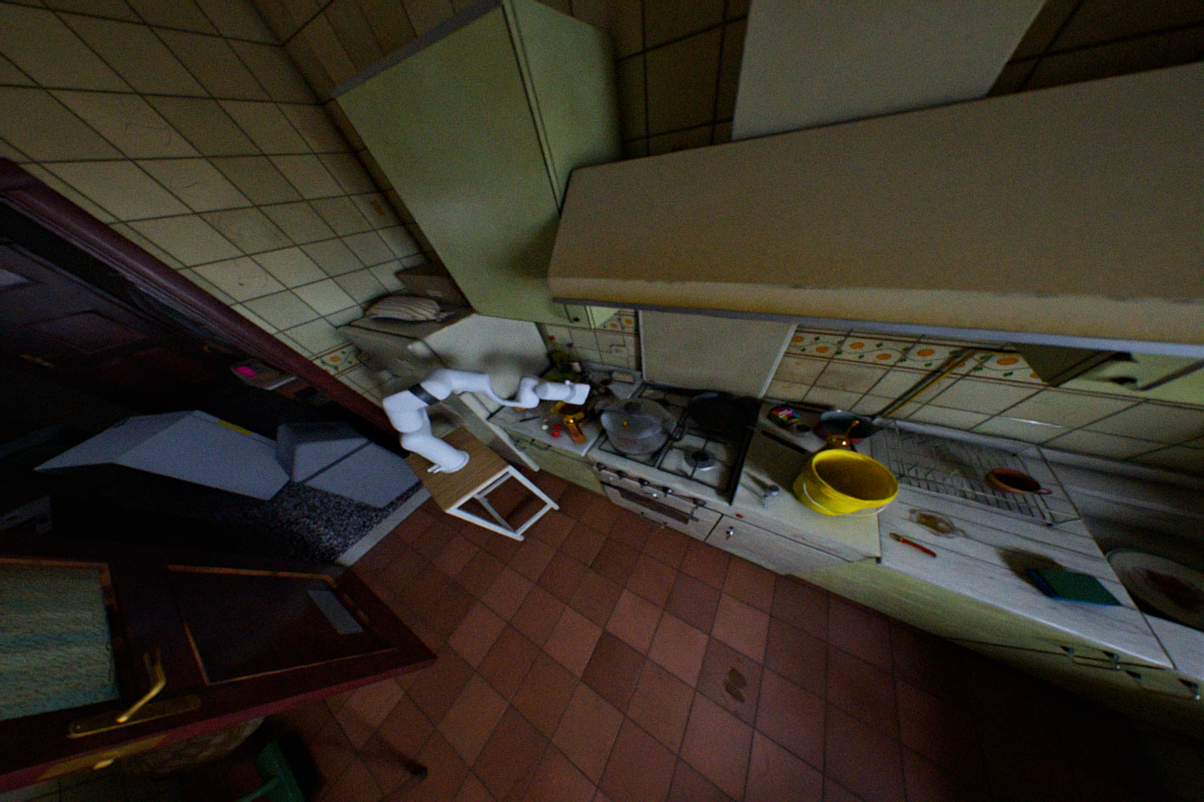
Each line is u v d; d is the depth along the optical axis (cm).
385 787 97.1
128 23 68.5
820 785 87.3
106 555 85.8
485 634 127.3
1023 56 40.5
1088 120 28.7
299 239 103.1
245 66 83.3
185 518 179.1
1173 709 69.2
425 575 150.6
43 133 64.8
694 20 50.3
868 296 37.2
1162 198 26.9
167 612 78.6
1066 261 29.5
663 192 48.5
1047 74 40.8
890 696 99.3
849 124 37.3
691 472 98.1
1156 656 52.8
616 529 157.5
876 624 114.2
